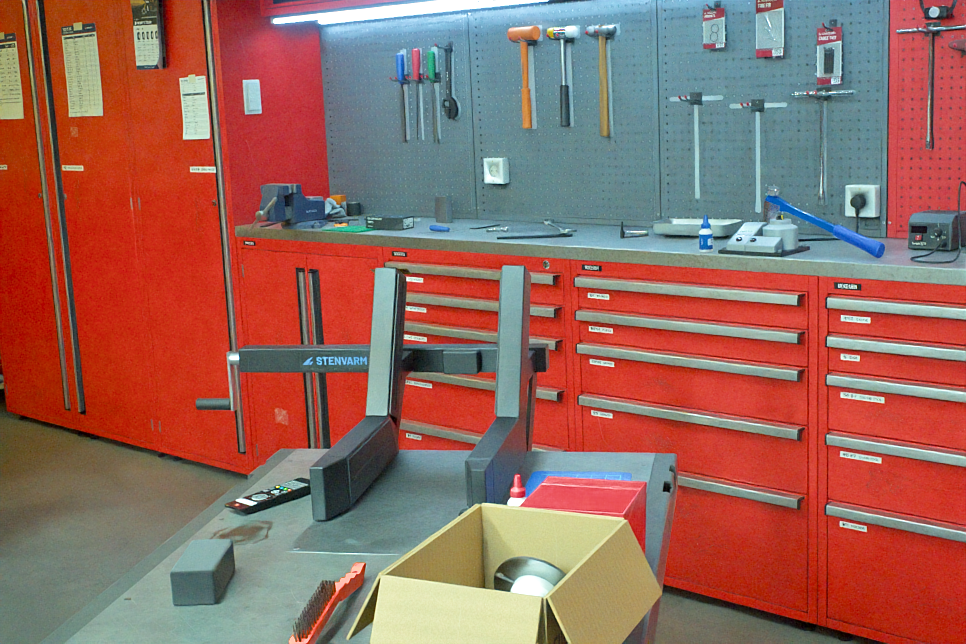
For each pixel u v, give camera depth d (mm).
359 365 2563
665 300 3379
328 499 2067
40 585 3850
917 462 2981
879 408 3022
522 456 2332
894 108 3346
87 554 4099
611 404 3518
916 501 2999
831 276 3045
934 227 3120
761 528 3296
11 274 5694
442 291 3924
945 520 2959
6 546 4210
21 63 5343
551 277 3587
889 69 3338
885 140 3377
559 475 2253
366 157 4710
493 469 2061
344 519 2080
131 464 5106
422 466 2355
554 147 4118
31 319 5641
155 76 4727
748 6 3578
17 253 5628
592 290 3536
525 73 4104
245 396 4681
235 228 4556
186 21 4549
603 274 3501
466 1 3948
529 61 4128
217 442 4847
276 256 4434
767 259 3152
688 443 3405
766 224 3283
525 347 2374
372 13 4521
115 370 5247
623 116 3920
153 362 5049
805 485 3189
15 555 4120
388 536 1990
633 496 1831
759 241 3200
